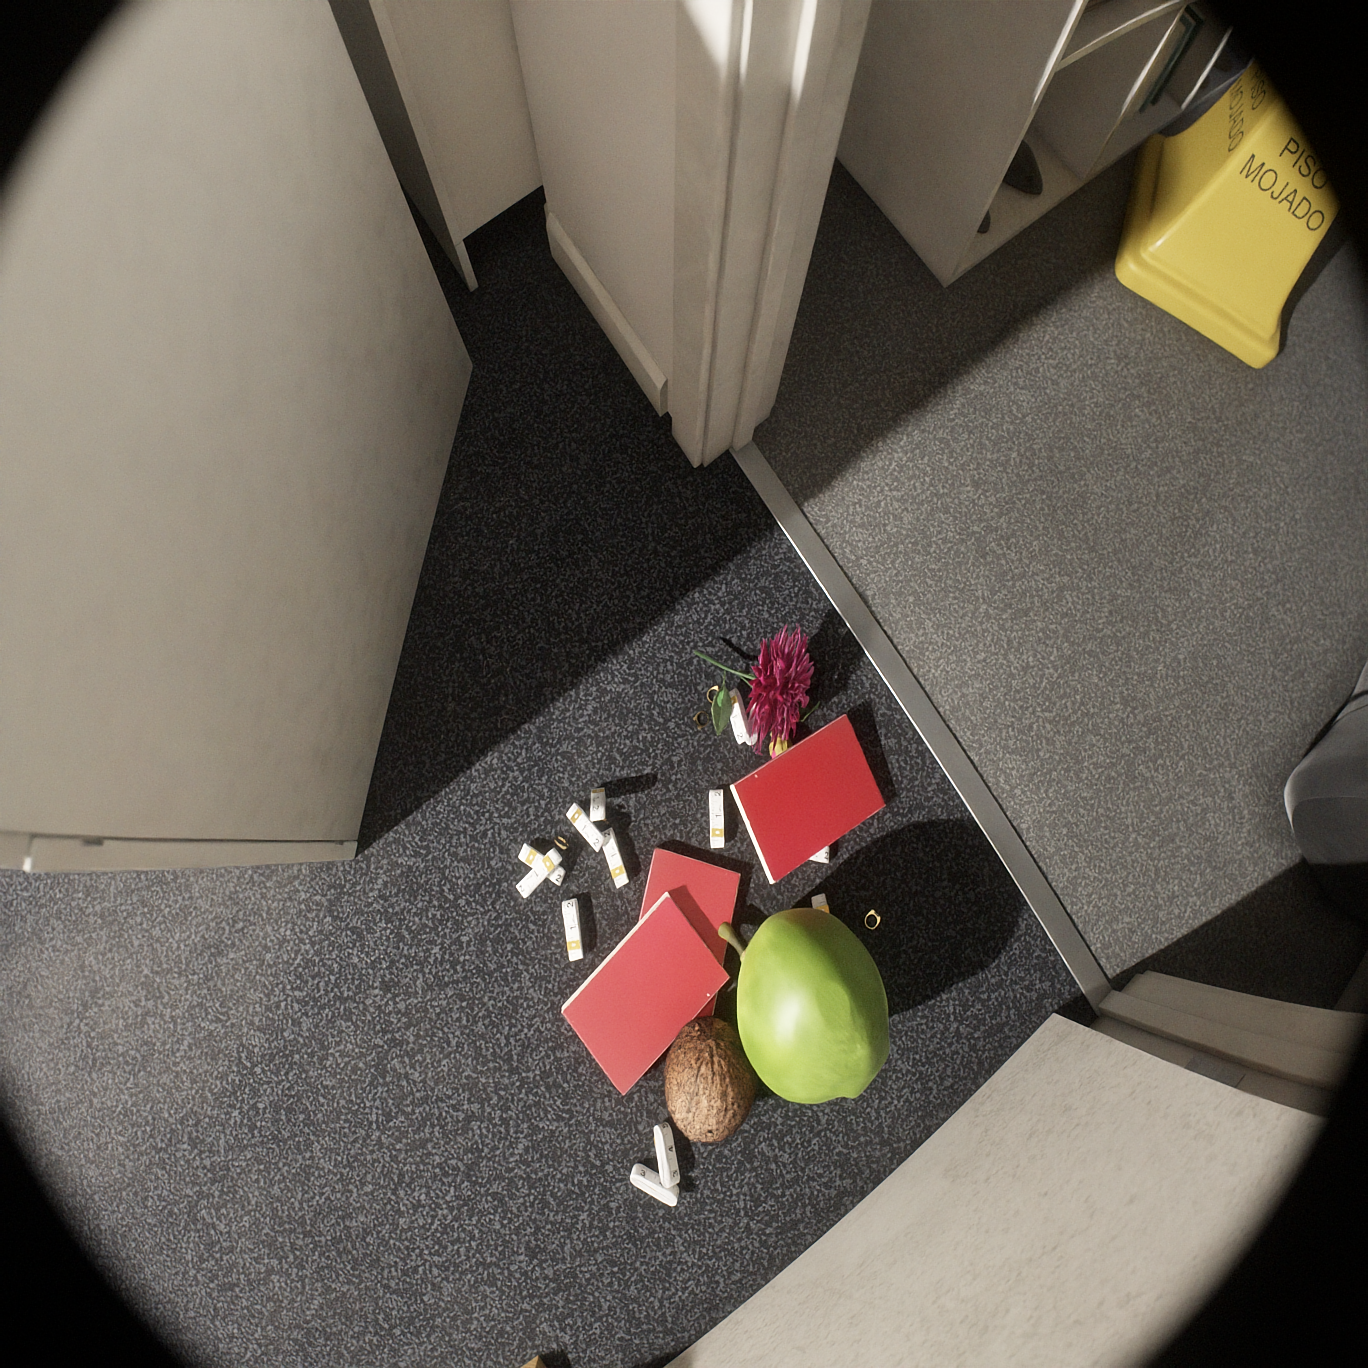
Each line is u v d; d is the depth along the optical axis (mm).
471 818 888
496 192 927
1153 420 995
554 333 1024
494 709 915
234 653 575
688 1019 810
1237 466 982
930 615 937
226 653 564
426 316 830
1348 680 915
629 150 665
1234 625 932
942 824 883
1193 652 925
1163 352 1019
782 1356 643
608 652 929
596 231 867
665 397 962
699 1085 717
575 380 1008
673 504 970
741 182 544
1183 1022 685
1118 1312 423
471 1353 760
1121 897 862
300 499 638
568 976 850
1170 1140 527
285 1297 768
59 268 338
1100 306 1034
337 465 693
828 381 1006
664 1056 831
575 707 915
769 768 847
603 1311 771
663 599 943
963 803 888
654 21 504
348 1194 797
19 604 355
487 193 918
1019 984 843
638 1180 788
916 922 860
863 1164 804
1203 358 1018
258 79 463
